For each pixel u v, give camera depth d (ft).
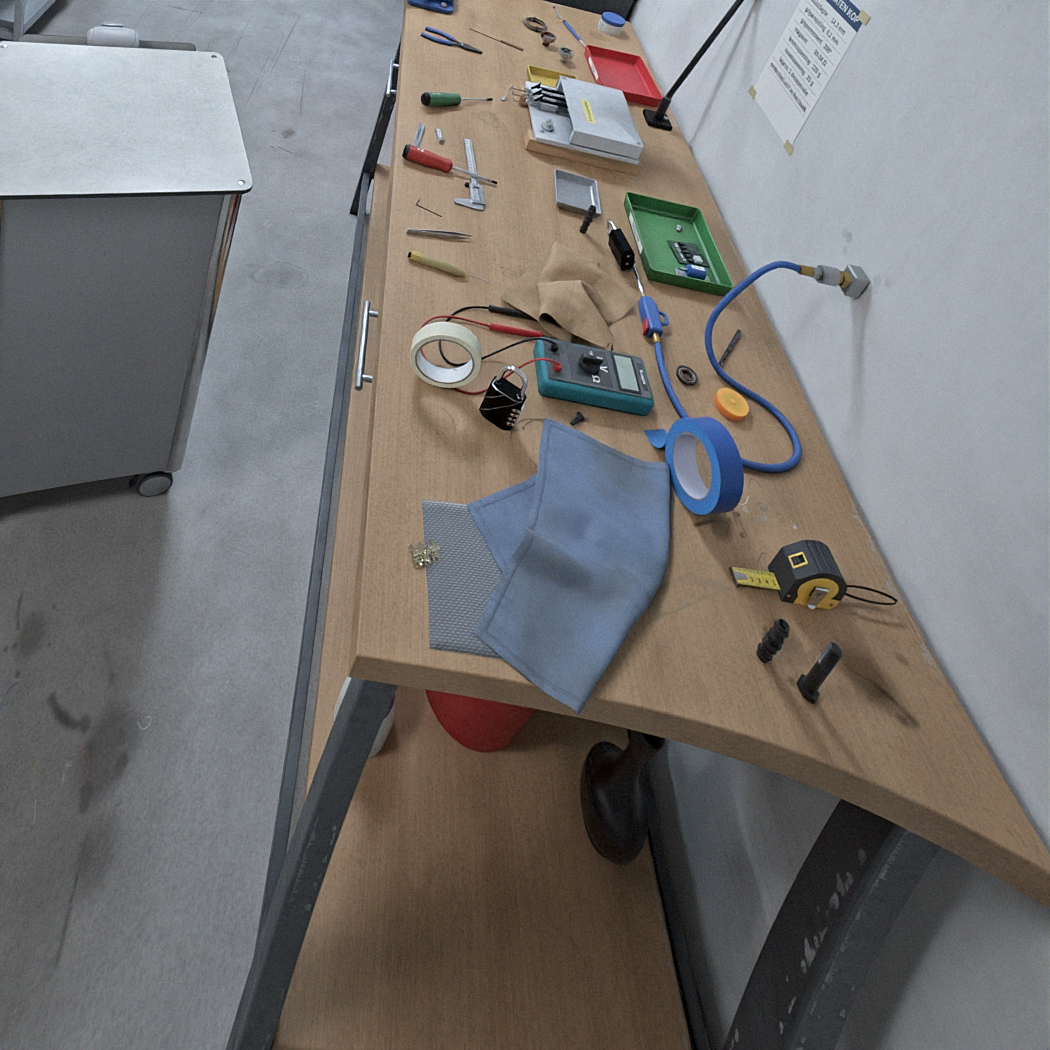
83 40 5.869
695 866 4.827
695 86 6.764
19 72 5.180
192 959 4.519
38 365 5.018
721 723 3.005
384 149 10.405
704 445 3.589
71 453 5.505
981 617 3.389
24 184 4.383
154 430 5.663
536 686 2.909
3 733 4.874
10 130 4.709
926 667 3.424
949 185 3.938
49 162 4.572
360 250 7.897
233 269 8.063
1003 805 3.185
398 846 4.372
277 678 5.301
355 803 4.430
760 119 5.691
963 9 4.126
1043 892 3.147
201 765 4.920
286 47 11.919
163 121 5.137
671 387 4.196
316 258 8.478
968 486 3.497
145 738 4.950
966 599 3.447
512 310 4.373
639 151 5.783
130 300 4.997
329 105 10.927
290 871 3.628
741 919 4.500
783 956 3.834
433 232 4.739
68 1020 4.391
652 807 4.857
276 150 9.815
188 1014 4.443
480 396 3.888
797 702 3.145
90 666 5.135
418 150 5.272
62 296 4.810
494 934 4.299
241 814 4.826
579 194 5.495
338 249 8.671
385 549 3.161
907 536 3.731
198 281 5.102
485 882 4.387
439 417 3.729
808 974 3.722
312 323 7.754
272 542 5.973
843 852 3.542
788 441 4.163
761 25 5.985
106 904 4.563
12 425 5.198
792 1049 3.838
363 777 4.506
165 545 5.769
